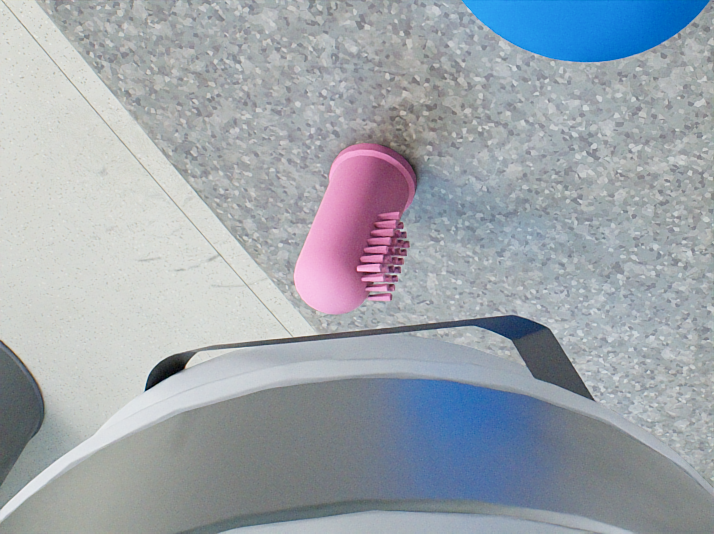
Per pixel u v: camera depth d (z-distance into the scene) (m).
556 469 0.063
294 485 0.056
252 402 0.069
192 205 1.545
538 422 0.070
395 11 0.253
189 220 1.565
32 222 1.608
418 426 0.065
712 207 0.280
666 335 0.311
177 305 1.686
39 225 1.610
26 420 1.846
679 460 0.081
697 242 0.288
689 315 0.305
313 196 0.293
